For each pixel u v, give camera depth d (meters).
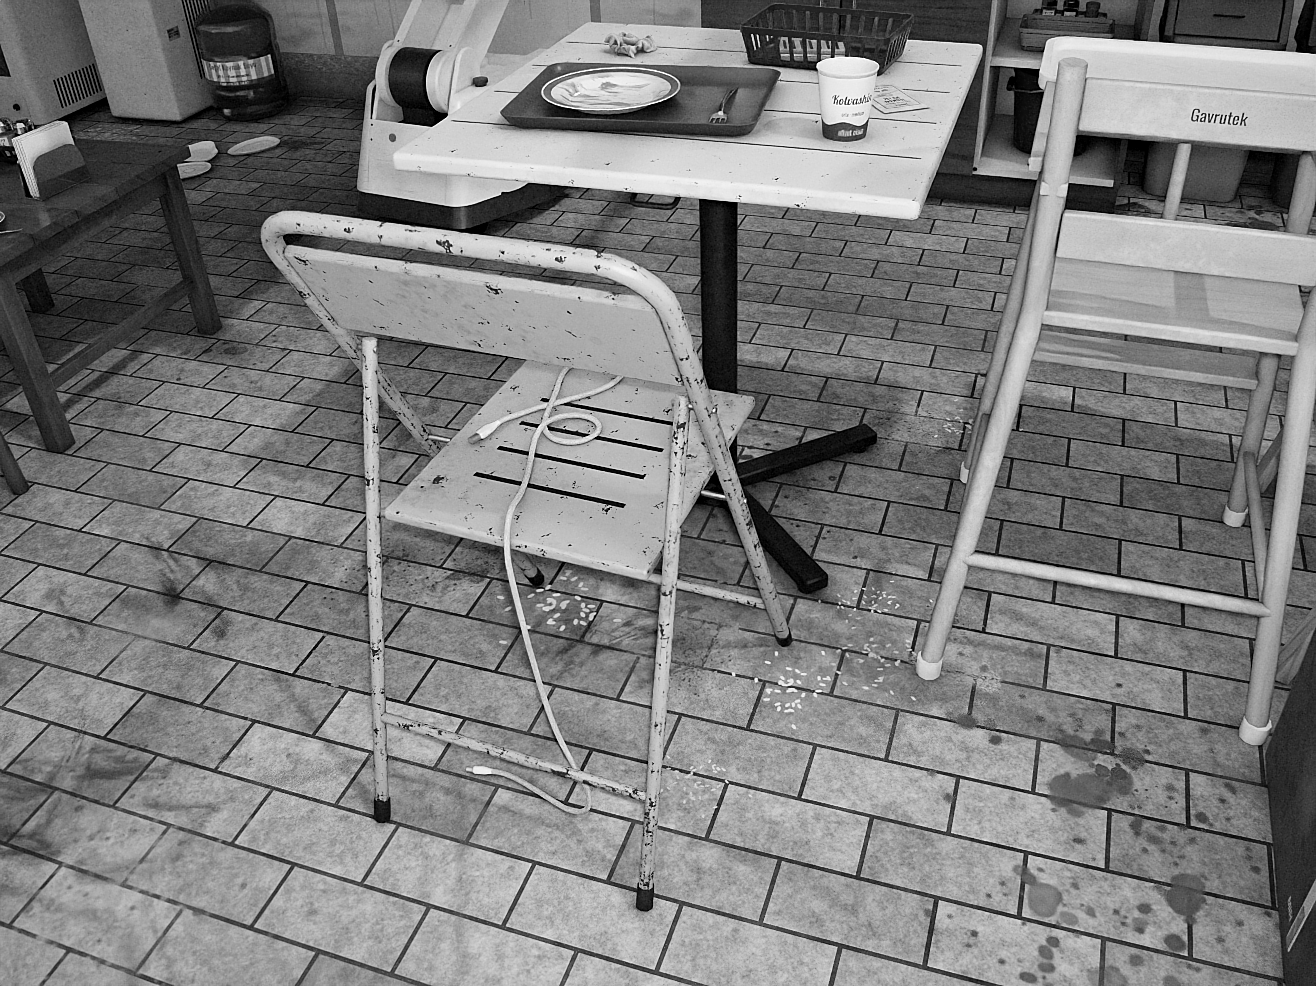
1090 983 1.314
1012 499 2.074
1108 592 1.862
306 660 1.798
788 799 1.549
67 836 1.532
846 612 1.846
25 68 3.848
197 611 1.900
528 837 1.513
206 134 3.914
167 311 2.813
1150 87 1.265
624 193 3.322
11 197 2.278
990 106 3.212
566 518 1.331
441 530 1.337
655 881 1.451
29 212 2.206
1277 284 1.512
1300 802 1.322
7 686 1.769
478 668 1.772
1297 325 1.420
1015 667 1.733
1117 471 2.132
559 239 3.073
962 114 2.995
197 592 1.940
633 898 1.432
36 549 2.052
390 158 3.023
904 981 1.327
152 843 1.520
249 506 2.137
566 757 1.466
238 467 2.243
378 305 1.189
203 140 3.864
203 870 1.483
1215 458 2.155
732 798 1.554
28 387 2.221
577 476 1.397
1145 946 1.349
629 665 1.766
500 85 1.753
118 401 2.468
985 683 1.708
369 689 1.742
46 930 1.414
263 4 4.061
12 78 3.880
